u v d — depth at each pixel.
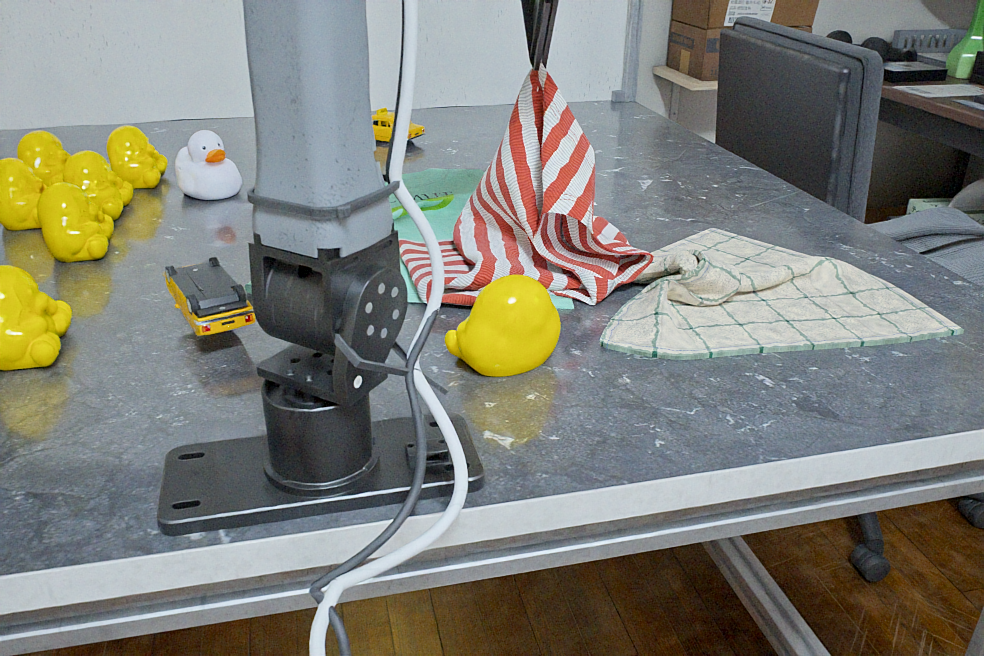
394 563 0.423
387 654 1.325
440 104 1.437
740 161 1.146
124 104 1.313
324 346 0.450
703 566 1.506
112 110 1.313
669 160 1.147
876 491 0.584
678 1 2.014
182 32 1.294
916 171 2.447
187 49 1.306
